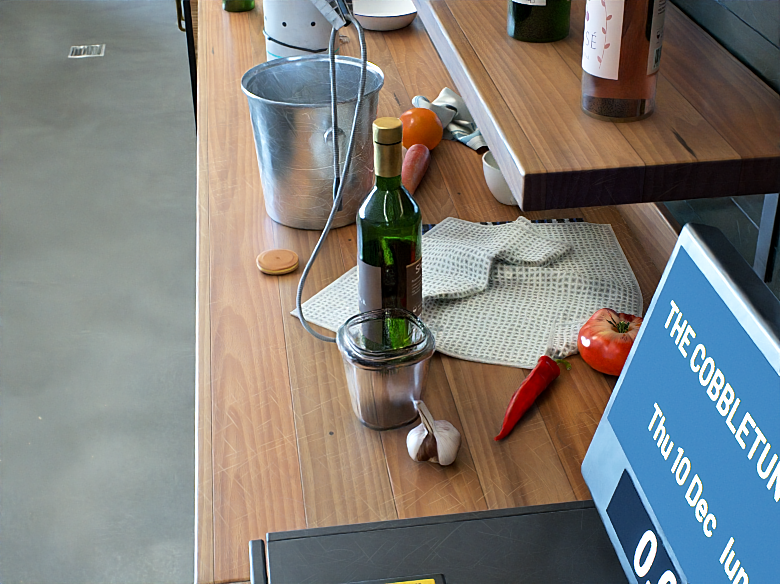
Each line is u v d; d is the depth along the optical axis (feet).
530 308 4.877
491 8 4.791
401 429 4.219
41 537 8.177
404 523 3.265
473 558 3.144
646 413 2.727
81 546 8.095
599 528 3.238
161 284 11.170
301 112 5.191
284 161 5.363
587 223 5.530
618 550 2.753
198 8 8.575
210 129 6.617
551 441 4.148
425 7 4.935
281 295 5.037
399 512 3.837
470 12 4.749
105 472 8.777
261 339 4.741
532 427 4.219
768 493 2.213
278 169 5.409
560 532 3.226
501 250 4.967
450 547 3.181
